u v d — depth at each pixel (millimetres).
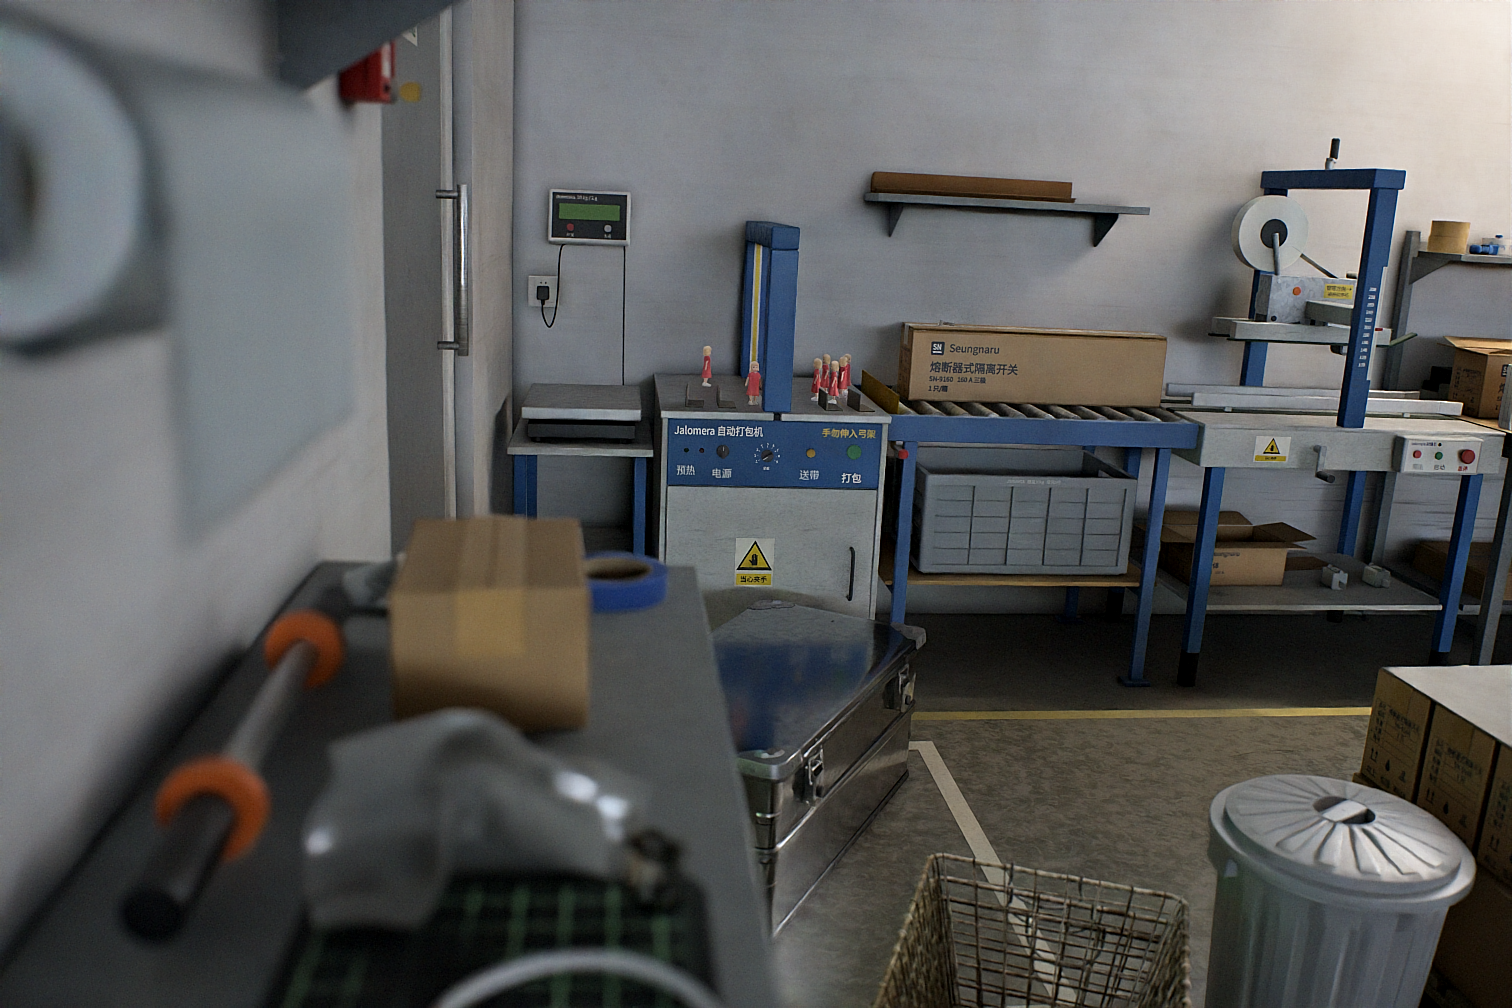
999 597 3977
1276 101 3685
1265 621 4024
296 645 928
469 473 2688
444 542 970
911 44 3531
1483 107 3759
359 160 1438
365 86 1324
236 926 640
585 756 860
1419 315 3903
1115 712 3229
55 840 669
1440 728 1948
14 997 571
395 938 634
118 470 753
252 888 676
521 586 870
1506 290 3915
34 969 593
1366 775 2139
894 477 3670
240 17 970
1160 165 3695
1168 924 1776
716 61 3484
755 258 3560
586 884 695
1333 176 3312
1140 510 3958
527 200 3520
